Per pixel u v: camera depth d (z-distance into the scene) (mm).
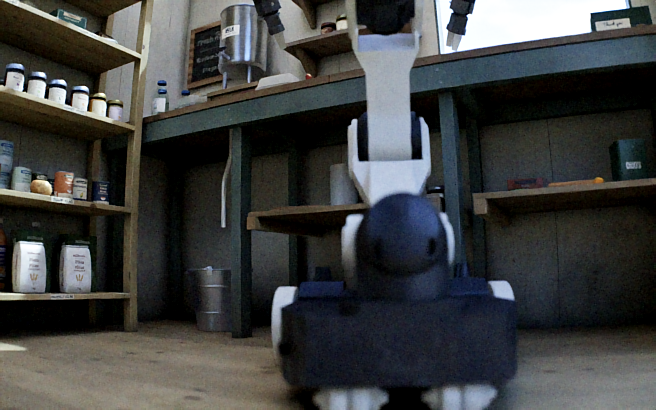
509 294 1182
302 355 754
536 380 965
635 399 729
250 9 2349
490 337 715
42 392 855
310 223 2111
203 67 2727
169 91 2697
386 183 1165
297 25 2492
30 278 1574
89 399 842
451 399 719
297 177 2283
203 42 2754
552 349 1318
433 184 2085
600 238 1758
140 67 2083
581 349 1268
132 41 2460
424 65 1580
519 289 1876
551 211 1856
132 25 2461
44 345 1430
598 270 1747
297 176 2284
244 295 1866
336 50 2319
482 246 1874
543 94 1823
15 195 1520
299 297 1224
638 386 808
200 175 2655
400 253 737
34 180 1667
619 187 1300
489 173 1984
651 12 1735
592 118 1817
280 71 2502
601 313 1721
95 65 2115
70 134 2043
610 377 909
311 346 736
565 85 1719
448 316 725
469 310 771
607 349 1221
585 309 1751
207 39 2743
